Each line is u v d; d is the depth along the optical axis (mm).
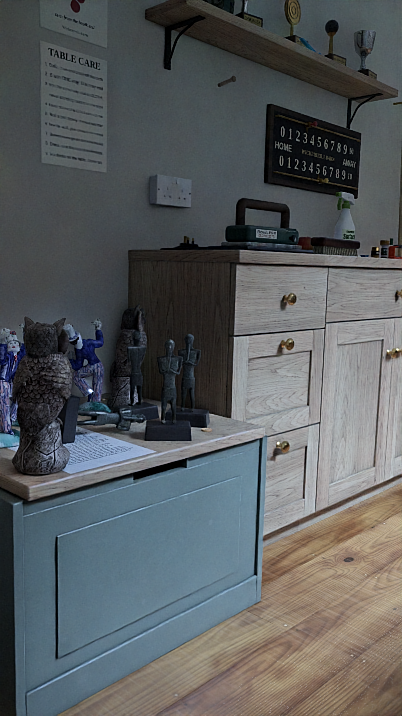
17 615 1100
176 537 1372
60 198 1698
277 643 1437
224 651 1402
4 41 1537
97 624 1239
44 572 1140
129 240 1881
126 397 1644
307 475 1947
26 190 1624
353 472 2165
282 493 1876
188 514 1391
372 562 1851
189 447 1349
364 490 2345
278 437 1816
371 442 2232
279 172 2289
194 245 1912
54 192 1683
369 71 2453
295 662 1370
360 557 1881
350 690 1283
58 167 1683
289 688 1284
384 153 2869
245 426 1526
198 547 1428
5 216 1591
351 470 2154
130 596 1294
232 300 1620
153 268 1814
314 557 1874
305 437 1915
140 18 1817
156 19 1825
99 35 1723
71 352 1600
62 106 1667
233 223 2200
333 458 2061
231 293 1620
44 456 1134
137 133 1857
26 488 1078
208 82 2037
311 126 2384
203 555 1444
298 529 2056
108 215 1817
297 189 2438
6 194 1586
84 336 1805
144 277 1844
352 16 2567
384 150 2866
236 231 1709
